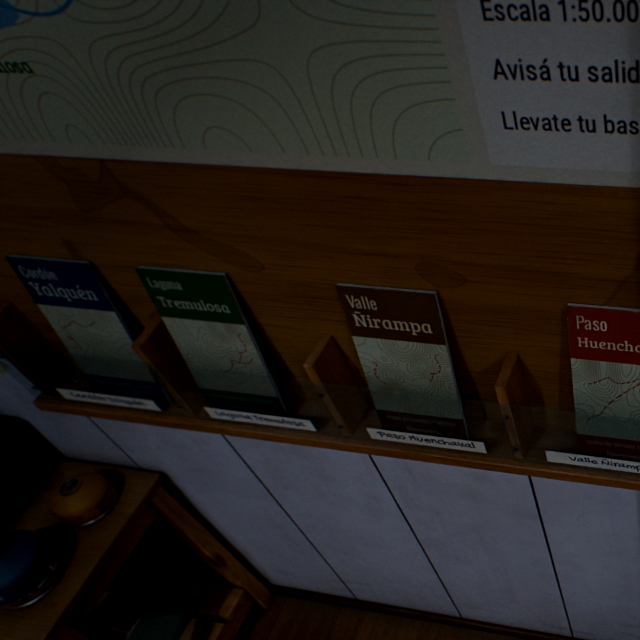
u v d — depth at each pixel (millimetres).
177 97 594
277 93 572
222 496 1275
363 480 1113
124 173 676
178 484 1273
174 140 631
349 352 827
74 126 642
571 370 770
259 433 893
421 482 1079
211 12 528
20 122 652
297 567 1485
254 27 531
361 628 1553
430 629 1539
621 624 1365
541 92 525
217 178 657
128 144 646
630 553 1122
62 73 599
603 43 487
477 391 835
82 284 809
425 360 773
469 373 811
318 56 539
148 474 1232
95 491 1164
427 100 549
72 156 672
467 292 708
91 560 1129
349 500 1180
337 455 1066
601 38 485
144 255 765
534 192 597
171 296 791
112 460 1250
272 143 612
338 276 728
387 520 1211
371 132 582
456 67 523
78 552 1141
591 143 549
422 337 752
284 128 597
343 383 842
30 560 1064
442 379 787
